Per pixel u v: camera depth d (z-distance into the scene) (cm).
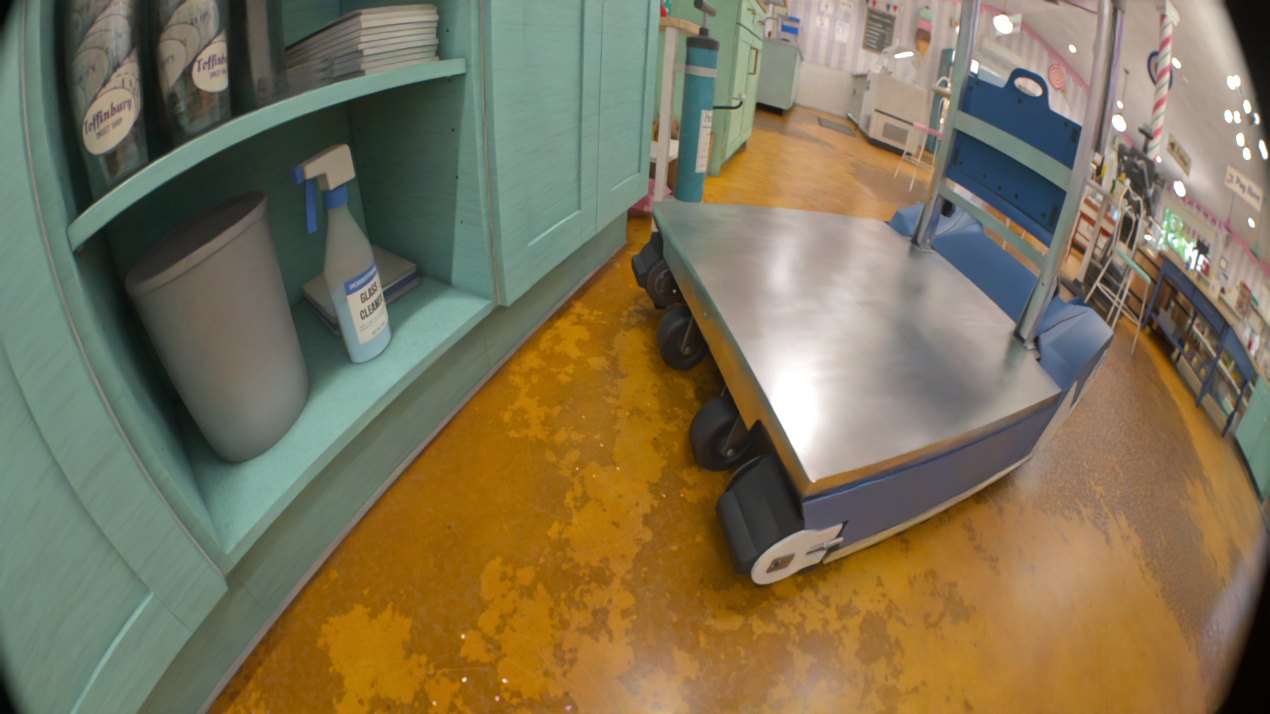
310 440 40.9
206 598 23.4
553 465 63.6
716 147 188.7
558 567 51.1
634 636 44.9
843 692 38.0
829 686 38.9
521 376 78.6
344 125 62.0
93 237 16.4
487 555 51.3
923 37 543.7
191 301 25.4
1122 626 26.6
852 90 697.4
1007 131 54.8
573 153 74.5
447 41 46.2
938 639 40.5
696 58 102.7
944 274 76.6
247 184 46.9
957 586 45.9
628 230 134.5
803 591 48.9
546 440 67.3
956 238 88.1
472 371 72.3
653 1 84.3
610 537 55.0
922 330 56.3
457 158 55.0
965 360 50.9
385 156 62.2
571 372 80.3
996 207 61.9
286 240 57.5
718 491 61.5
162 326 23.8
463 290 67.6
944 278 74.8
